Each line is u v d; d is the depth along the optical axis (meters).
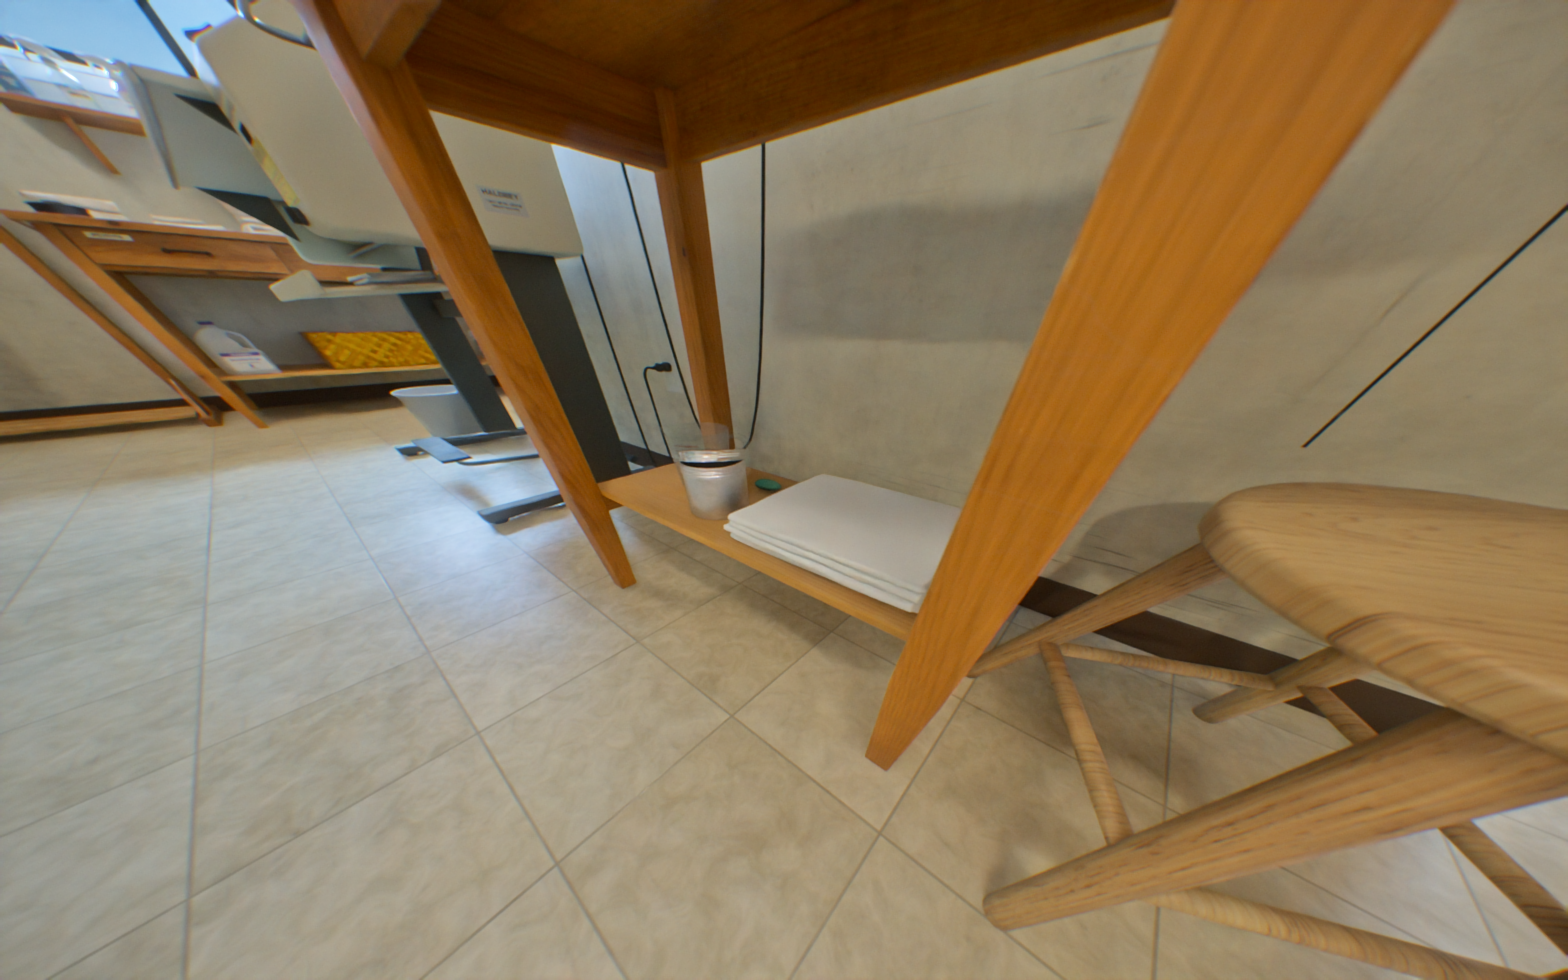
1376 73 0.073
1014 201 0.421
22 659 0.586
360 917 0.340
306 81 0.493
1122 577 0.581
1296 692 0.395
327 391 2.276
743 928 0.336
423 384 2.561
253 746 0.473
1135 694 0.551
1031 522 0.164
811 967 0.316
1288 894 0.360
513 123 0.362
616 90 0.401
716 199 0.628
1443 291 0.304
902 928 0.337
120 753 0.463
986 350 0.518
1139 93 0.090
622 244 0.813
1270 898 0.357
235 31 0.448
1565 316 0.282
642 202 0.720
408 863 0.373
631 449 1.341
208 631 0.642
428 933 0.331
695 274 0.544
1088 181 0.381
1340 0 0.071
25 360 1.635
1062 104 0.364
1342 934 0.239
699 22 0.325
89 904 0.345
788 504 0.473
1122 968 0.317
